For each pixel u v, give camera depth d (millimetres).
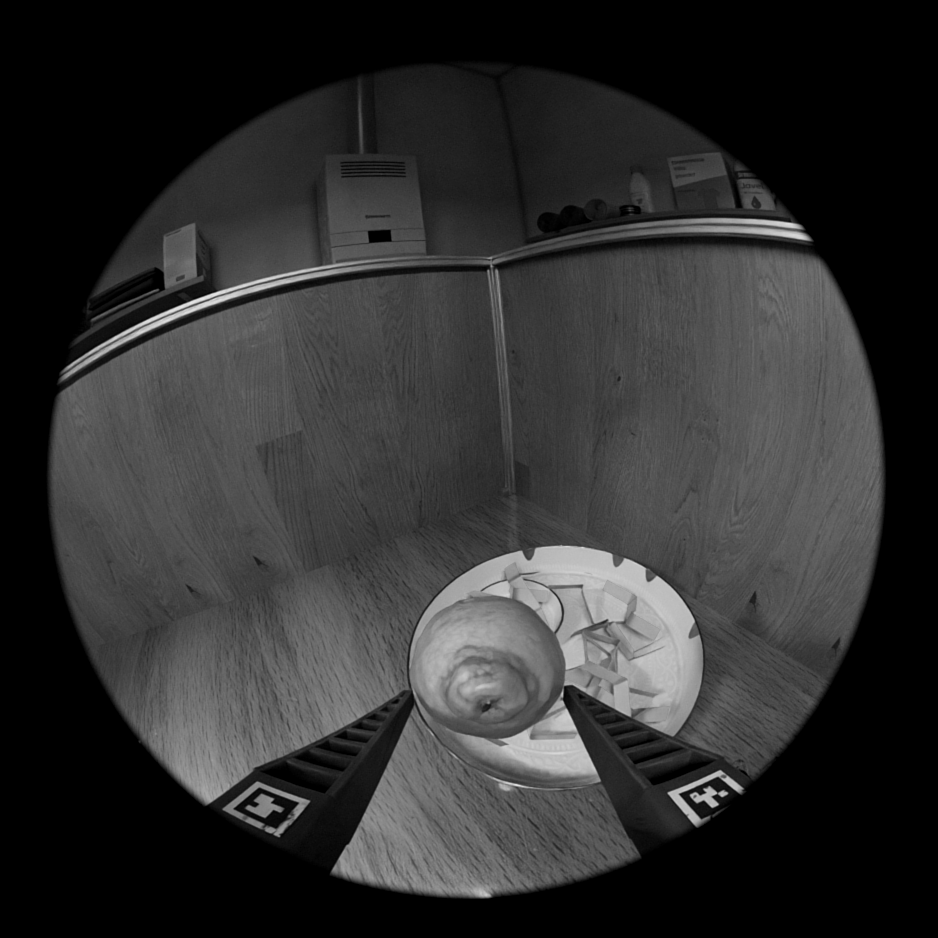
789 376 228
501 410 733
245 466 487
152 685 303
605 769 57
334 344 505
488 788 243
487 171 1088
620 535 561
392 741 81
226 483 474
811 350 190
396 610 516
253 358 436
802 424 230
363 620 498
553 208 1122
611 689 335
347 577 598
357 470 609
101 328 426
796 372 218
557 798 219
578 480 620
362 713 341
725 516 361
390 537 698
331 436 560
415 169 777
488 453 763
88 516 305
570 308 488
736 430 317
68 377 213
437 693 103
